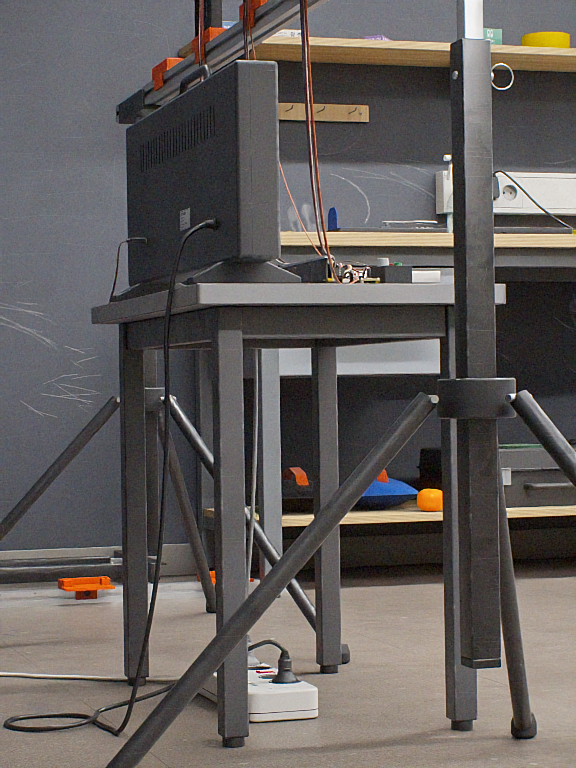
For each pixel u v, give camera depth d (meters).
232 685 2.293
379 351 4.021
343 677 2.843
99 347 4.422
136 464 2.792
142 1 4.461
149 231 2.710
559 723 2.424
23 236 4.371
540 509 4.193
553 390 4.767
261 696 2.464
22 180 4.372
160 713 1.802
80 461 4.405
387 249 4.033
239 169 2.278
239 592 2.297
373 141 4.630
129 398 2.790
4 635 3.408
